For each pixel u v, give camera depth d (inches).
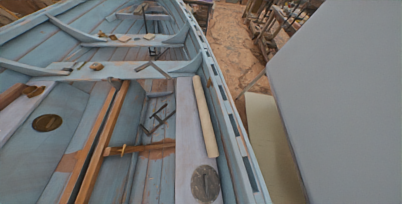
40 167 20.95
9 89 20.29
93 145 18.28
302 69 21.88
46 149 22.07
